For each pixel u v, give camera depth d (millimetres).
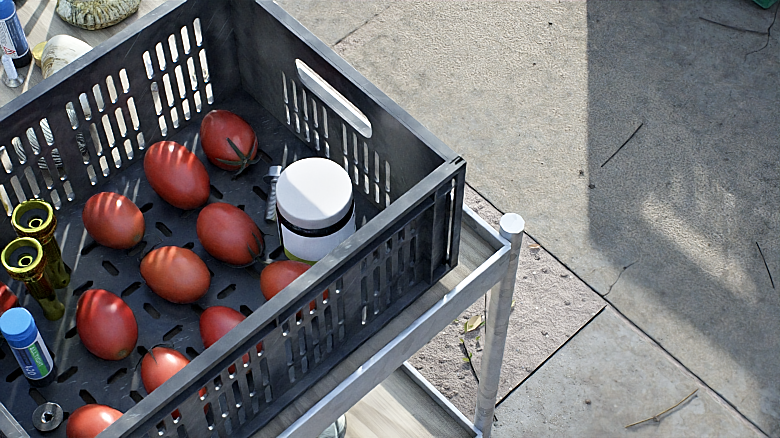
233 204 1191
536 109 2053
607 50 2120
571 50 2120
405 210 1001
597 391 1784
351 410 1550
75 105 1103
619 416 1763
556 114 2047
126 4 1317
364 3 2178
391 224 998
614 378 1795
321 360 1097
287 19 1108
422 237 1084
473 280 1144
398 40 2133
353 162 1168
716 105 2057
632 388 1786
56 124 1101
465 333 1830
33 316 1127
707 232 1925
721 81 2083
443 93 2071
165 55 1147
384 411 1550
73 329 1124
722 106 2056
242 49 1207
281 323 970
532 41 2131
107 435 898
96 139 1250
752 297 1865
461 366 1802
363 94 1068
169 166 1159
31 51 1311
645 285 1876
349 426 1539
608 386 1788
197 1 1131
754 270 1889
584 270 1890
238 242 1125
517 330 1833
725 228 1929
